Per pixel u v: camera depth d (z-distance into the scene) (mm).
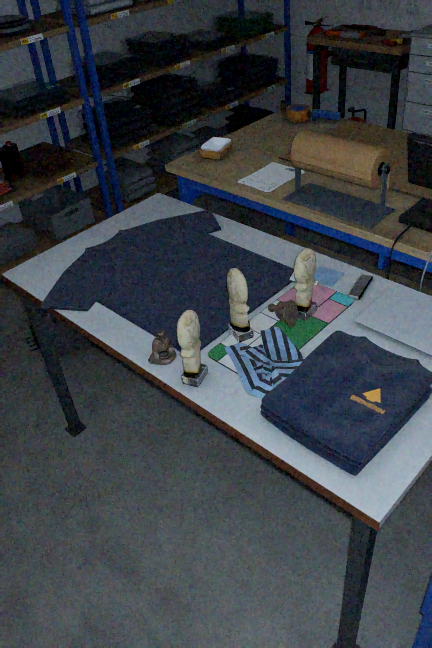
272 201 1982
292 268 1816
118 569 1925
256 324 1614
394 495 1154
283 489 2120
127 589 1867
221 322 1631
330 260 1839
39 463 2310
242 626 1744
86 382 2661
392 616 1725
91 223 3621
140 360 1542
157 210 2210
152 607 1814
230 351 1533
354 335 1547
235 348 1541
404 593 1777
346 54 3680
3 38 2851
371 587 1802
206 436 2350
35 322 2047
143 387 2604
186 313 1340
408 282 2634
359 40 3608
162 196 2301
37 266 1965
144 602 1828
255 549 1942
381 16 3808
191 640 1723
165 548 1973
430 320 1545
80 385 2648
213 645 1706
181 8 4025
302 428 1247
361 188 1996
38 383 2682
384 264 1875
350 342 1449
